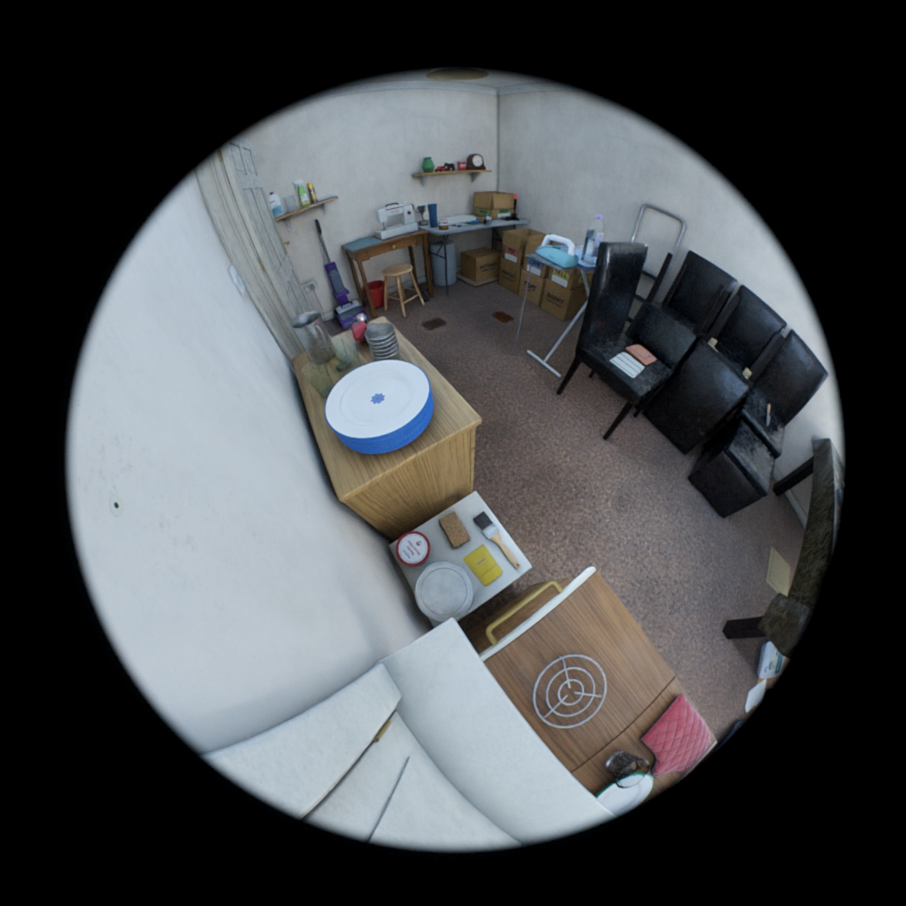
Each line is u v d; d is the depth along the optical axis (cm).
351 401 60.8
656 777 22.7
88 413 6.0
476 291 266.9
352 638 28.3
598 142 104.6
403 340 83.5
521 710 40.4
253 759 5.6
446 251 241.9
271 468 34.0
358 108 92.6
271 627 16.7
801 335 68.1
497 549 82.8
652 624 99.8
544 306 238.9
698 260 111.2
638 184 112.4
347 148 126.6
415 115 119.1
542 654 46.3
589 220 173.3
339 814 6.4
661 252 139.9
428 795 14.2
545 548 125.7
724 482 111.9
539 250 117.8
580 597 51.8
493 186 220.4
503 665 45.8
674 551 117.1
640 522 128.0
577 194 162.2
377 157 146.8
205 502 16.9
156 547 9.8
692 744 23.9
